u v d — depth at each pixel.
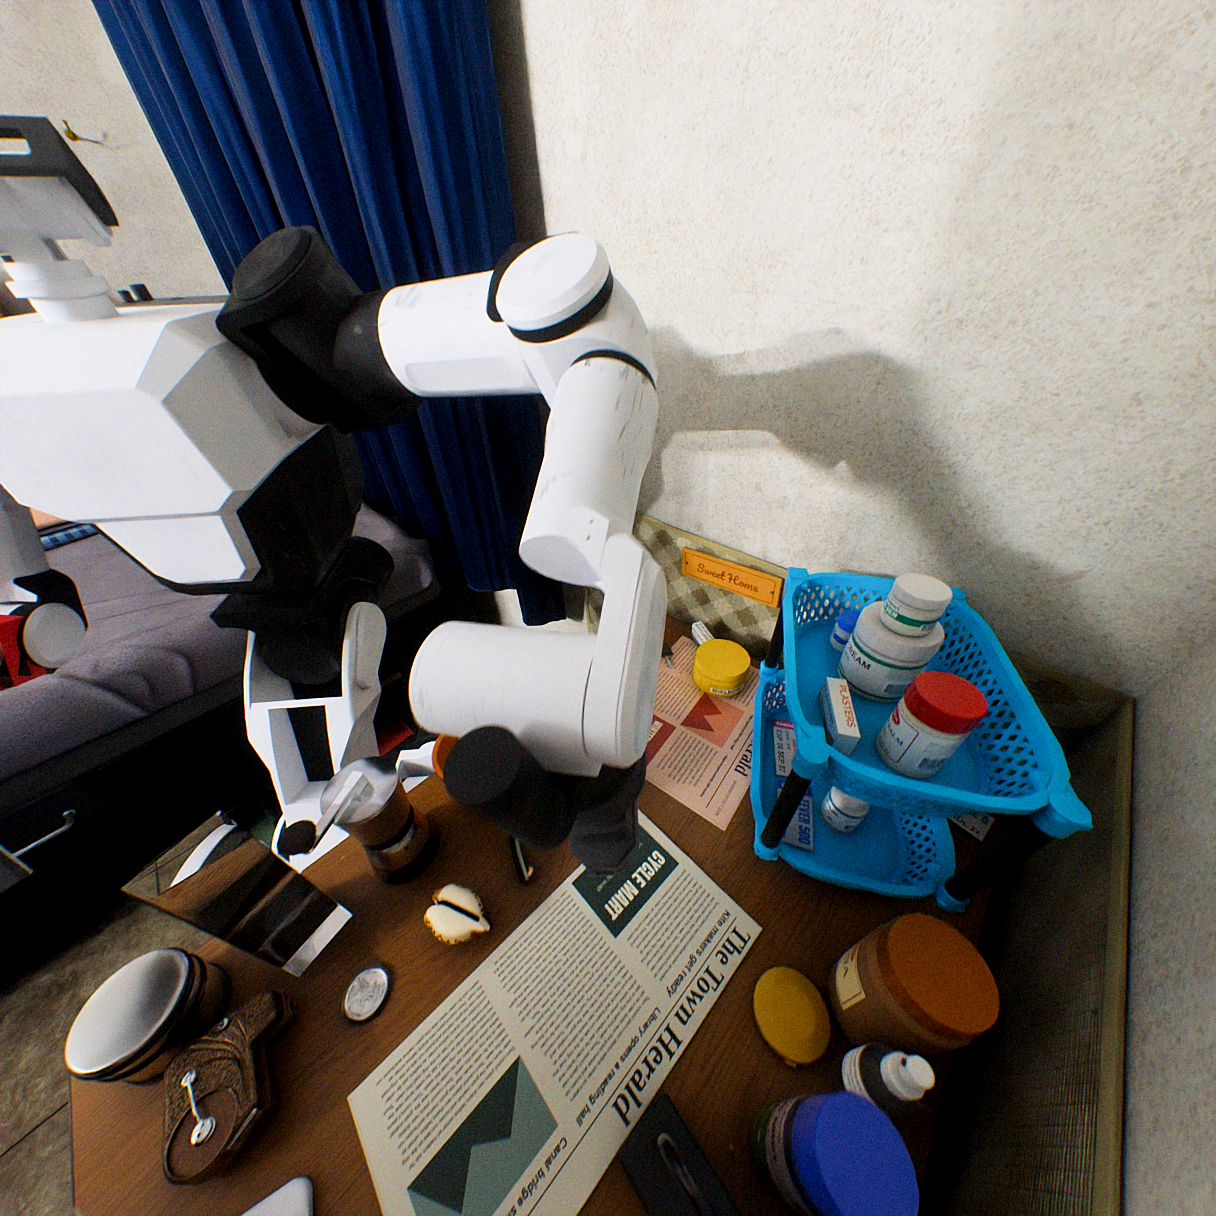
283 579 0.527
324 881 0.525
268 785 1.273
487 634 0.226
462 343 0.341
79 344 0.358
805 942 0.462
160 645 0.977
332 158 0.846
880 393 0.507
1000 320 0.414
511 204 0.665
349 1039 0.415
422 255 0.818
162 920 1.139
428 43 0.552
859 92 0.407
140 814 1.063
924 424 0.492
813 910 0.484
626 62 0.523
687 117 0.508
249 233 1.266
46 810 0.926
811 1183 0.240
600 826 0.312
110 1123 0.379
